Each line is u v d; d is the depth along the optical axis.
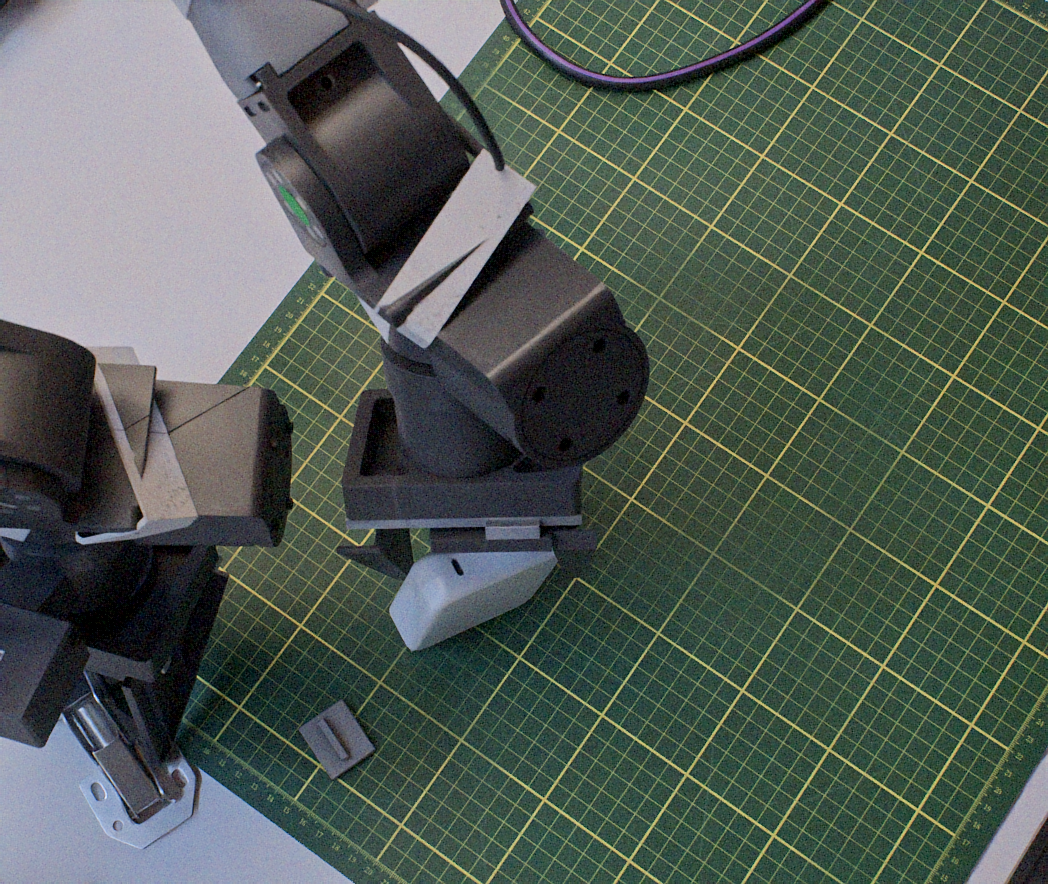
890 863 0.844
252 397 0.713
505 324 0.630
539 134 0.963
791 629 0.879
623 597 0.886
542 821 0.854
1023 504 0.895
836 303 0.930
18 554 0.748
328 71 0.619
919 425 0.908
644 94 0.969
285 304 0.938
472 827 0.854
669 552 0.892
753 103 0.965
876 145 0.956
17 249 0.954
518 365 0.618
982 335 0.922
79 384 0.656
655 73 0.972
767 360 0.921
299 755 0.867
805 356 0.921
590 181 0.954
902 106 0.962
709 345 0.924
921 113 0.961
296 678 0.878
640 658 0.876
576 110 0.967
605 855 0.849
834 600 0.883
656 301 0.933
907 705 0.866
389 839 0.854
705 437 0.910
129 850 0.858
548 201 0.951
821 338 0.924
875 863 0.844
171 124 0.974
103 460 0.689
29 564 0.751
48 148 0.971
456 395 0.668
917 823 0.849
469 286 0.660
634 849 0.849
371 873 0.849
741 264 0.938
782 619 0.880
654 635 0.880
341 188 0.617
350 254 0.642
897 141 0.956
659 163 0.956
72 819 0.863
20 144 0.972
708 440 0.909
